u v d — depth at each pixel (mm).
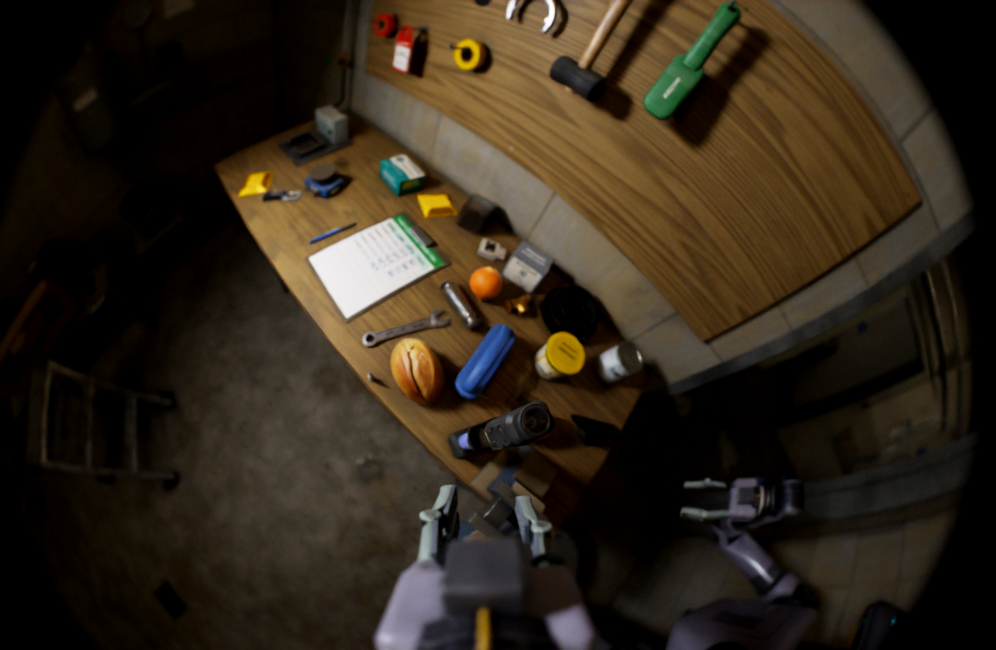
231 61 759
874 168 146
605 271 767
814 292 374
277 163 752
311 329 1457
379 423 1389
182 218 1023
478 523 431
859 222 222
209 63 660
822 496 602
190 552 757
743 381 2482
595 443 661
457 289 708
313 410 1307
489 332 682
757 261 441
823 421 1792
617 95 431
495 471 590
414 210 821
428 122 797
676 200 501
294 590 905
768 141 291
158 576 584
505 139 673
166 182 961
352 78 827
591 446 691
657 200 532
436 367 584
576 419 620
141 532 647
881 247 203
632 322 807
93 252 603
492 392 674
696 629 289
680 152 430
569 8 336
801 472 2232
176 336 1146
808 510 628
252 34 713
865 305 278
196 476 945
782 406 2680
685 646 268
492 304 768
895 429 972
